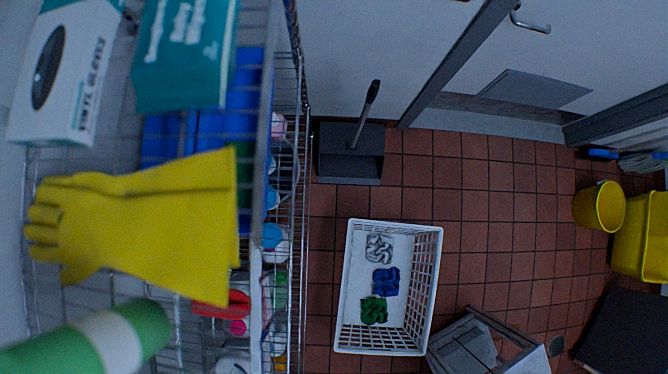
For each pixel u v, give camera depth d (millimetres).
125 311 276
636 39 683
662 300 1101
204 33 301
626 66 863
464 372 1411
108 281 594
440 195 1713
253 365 333
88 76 319
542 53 967
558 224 1701
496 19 664
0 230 310
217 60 303
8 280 319
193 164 340
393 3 687
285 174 1552
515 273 1686
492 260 1691
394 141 1730
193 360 1050
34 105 298
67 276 322
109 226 327
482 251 1695
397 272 1663
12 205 336
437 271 1412
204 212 327
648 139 1301
